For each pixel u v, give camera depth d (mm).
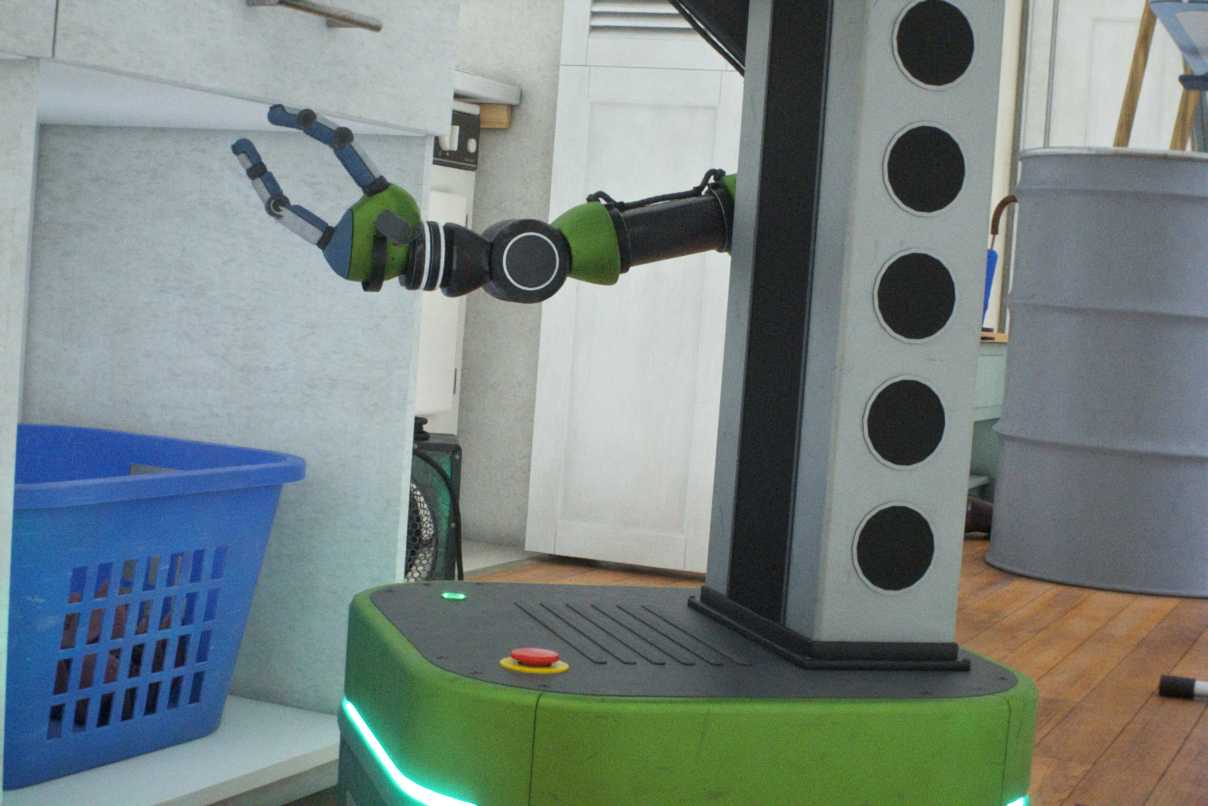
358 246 1623
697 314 3539
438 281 1650
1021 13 6851
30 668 1605
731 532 1593
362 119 1811
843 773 1306
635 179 3566
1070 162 3847
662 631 1516
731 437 1610
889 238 1411
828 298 1430
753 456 1558
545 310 3634
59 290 2144
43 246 2152
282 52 1667
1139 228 3753
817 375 1442
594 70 3586
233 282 2049
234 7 1595
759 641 1494
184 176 2072
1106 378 3789
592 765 1258
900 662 1429
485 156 3831
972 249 1431
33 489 1539
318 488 2012
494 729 1268
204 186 2061
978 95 1423
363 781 1464
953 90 1417
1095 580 3805
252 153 1610
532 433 3803
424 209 1962
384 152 1971
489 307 3835
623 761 1262
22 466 2046
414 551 2654
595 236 1668
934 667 1436
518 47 3796
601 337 3598
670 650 1439
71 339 2139
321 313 2005
